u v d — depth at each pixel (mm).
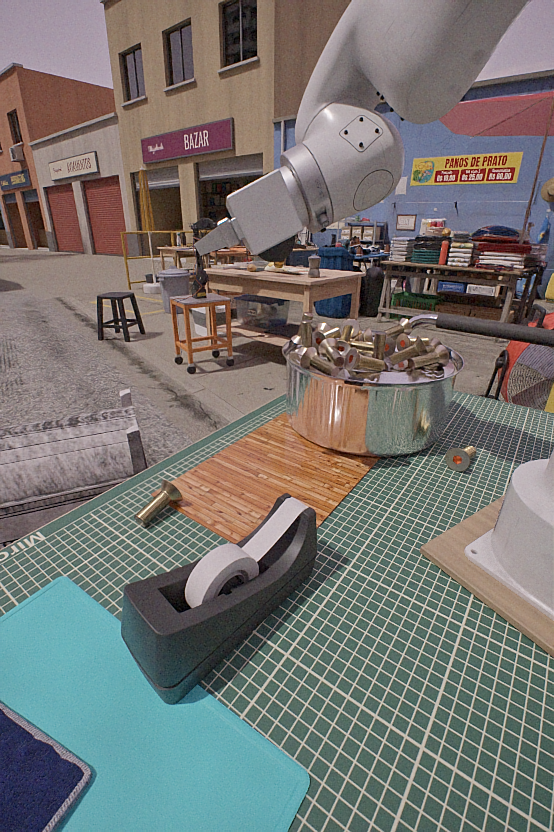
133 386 2870
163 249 7183
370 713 240
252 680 259
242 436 562
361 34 295
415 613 305
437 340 545
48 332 4310
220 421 2370
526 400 2023
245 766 214
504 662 269
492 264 3843
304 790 204
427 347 547
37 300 6178
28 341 3976
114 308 4125
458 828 190
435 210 7304
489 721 235
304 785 206
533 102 3798
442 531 389
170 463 497
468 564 339
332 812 197
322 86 337
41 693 246
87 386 2866
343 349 575
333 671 264
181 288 5079
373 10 279
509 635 287
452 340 4111
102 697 246
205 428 2287
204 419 2392
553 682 255
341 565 350
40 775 204
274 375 3098
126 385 2887
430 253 4298
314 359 494
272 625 296
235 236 347
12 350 3688
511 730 230
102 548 365
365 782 208
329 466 490
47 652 272
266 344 3898
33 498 1287
